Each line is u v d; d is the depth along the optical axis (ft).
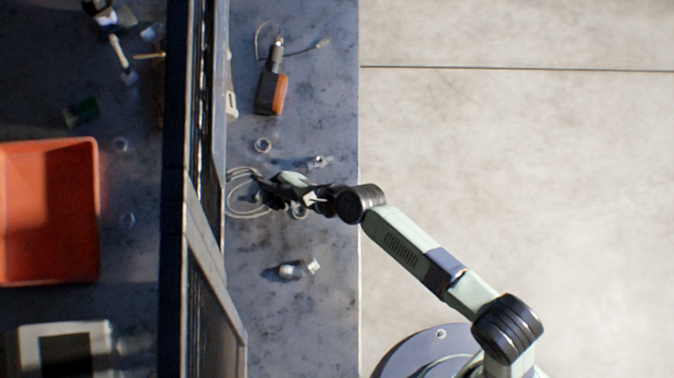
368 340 11.729
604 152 12.237
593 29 12.474
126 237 8.639
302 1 9.054
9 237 8.571
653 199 12.181
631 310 11.956
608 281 11.994
